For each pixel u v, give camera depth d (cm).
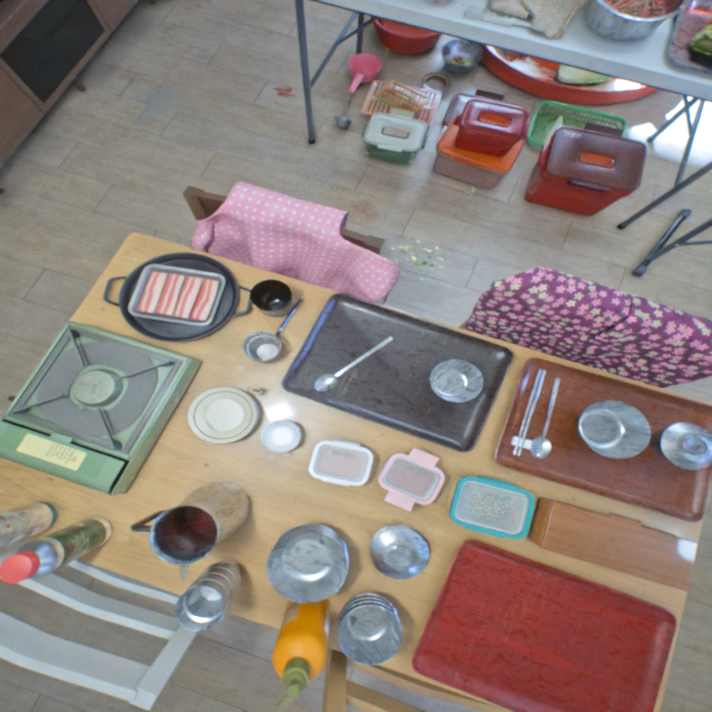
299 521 79.7
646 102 197.0
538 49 112.3
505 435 83.4
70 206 177.2
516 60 201.7
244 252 102.3
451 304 168.9
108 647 135.9
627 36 107.7
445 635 74.6
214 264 91.7
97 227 174.9
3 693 132.2
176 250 93.9
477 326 96.7
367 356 87.6
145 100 192.1
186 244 173.6
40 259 170.7
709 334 74.2
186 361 79.8
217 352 88.0
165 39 201.5
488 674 73.2
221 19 205.4
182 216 177.0
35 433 74.6
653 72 108.9
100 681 61.2
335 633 75.0
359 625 70.8
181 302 88.2
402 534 76.5
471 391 82.5
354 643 68.6
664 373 86.4
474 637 74.6
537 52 113.1
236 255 104.9
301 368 86.6
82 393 76.7
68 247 172.3
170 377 79.0
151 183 180.8
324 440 83.7
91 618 137.9
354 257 86.3
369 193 181.5
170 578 76.8
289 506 80.4
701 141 191.8
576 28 111.7
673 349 77.7
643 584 78.0
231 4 208.1
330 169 184.3
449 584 76.4
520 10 108.5
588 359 96.0
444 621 75.2
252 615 75.5
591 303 75.6
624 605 76.4
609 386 86.7
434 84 195.6
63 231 174.1
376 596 75.6
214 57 199.3
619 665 73.9
